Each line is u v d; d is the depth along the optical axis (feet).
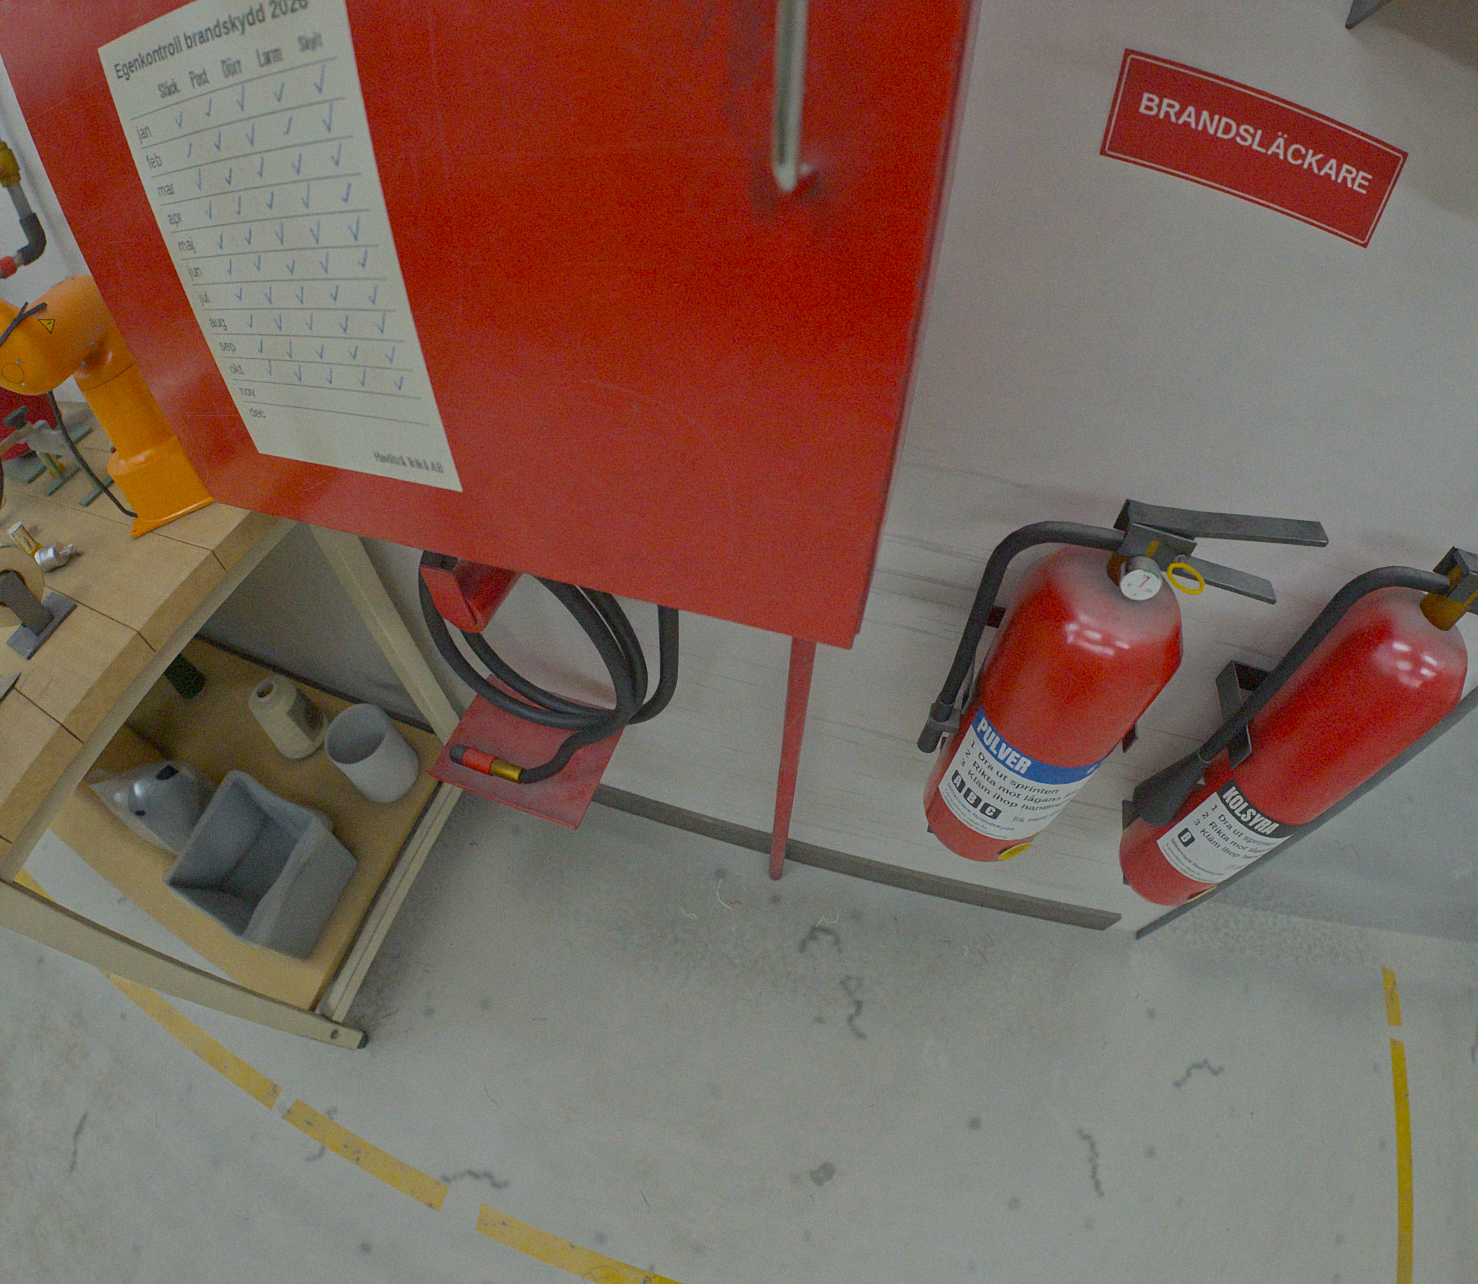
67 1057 2.704
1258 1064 3.216
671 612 2.188
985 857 2.298
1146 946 3.794
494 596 1.926
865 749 2.997
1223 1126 2.994
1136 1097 3.173
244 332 1.047
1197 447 1.481
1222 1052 3.296
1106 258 1.223
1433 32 0.603
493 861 4.070
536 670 3.310
